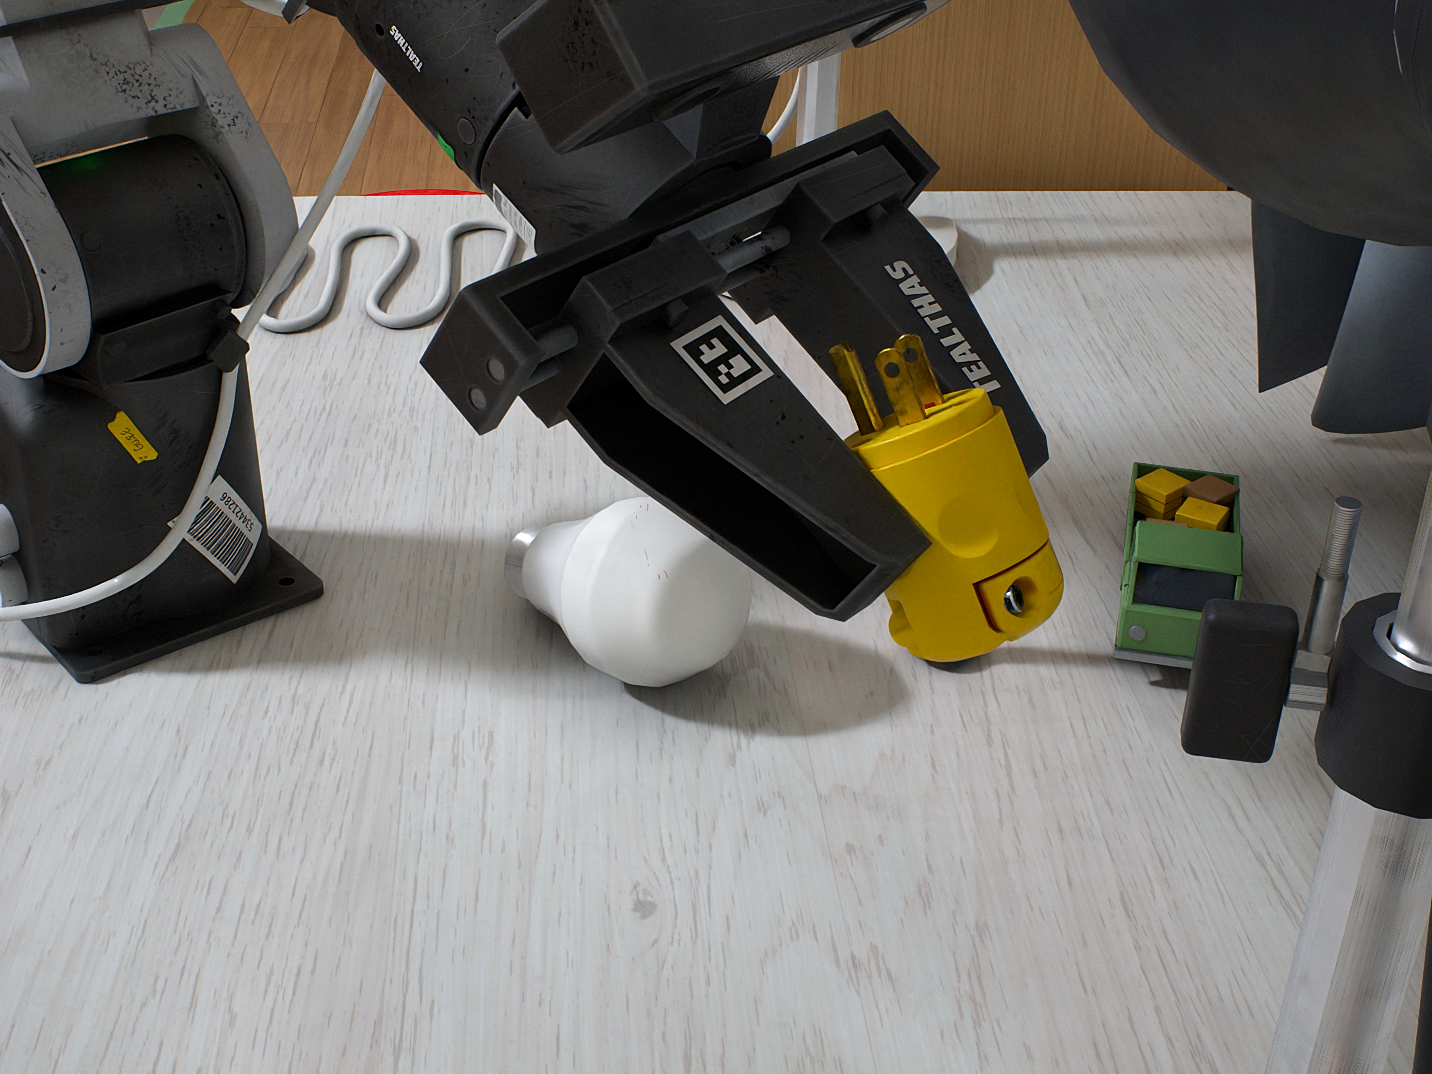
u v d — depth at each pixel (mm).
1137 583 607
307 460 737
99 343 574
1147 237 961
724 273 405
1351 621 283
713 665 624
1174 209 997
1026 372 821
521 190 422
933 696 611
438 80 424
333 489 718
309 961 500
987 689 615
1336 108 279
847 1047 478
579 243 398
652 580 573
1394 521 717
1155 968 505
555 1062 472
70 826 545
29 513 593
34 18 566
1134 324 868
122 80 582
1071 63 1014
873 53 1002
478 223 945
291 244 606
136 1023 479
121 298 574
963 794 568
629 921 517
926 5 420
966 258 931
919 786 571
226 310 600
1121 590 642
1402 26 241
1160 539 614
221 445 608
